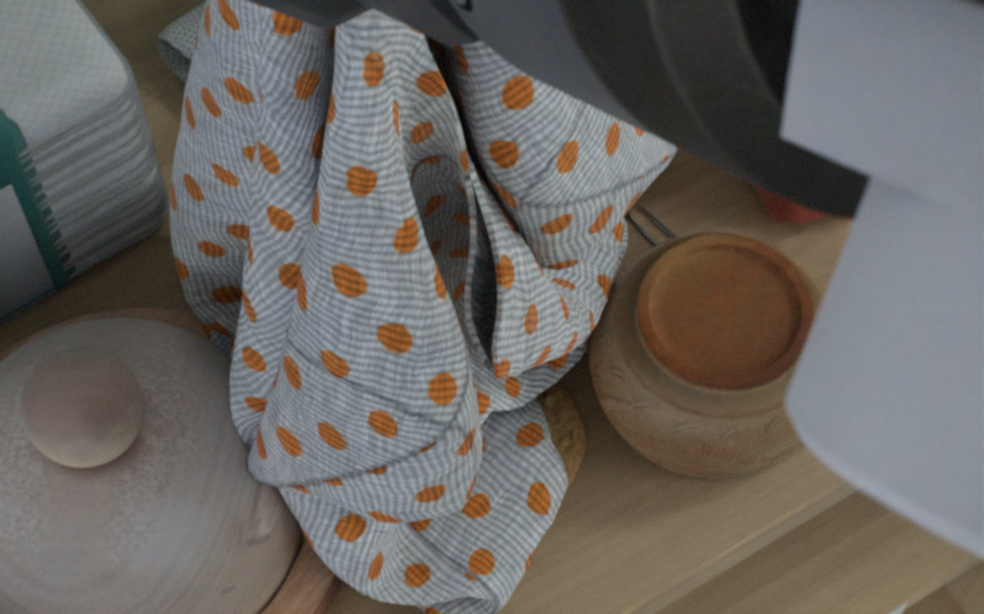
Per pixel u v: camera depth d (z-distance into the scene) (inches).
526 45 10.25
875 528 37.72
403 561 24.82
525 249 21.47
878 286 7.09
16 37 24.55
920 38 7.12
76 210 25.90
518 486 25.08
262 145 19.38
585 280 25.38
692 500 25.82
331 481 21.59
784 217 27.47
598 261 25.82
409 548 24.95
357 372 19.95
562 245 21.81
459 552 24.71
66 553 22.54
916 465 6.75
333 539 23.84
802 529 37.71
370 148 18.32
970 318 6.66
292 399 20.98
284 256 20.61
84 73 24.32
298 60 18.39
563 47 9.69
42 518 22.60
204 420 23.29
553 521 25.67
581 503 25.80
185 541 22.80
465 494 21.81
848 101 7.39
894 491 6.81
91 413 21.85
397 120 18.76
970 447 6.61
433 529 25.06
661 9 8.47
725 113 8.74
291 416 21.22
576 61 9.69
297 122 19.00
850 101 7.38
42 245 26.01
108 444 22.03
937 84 6.99
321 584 24.46
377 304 19.34
